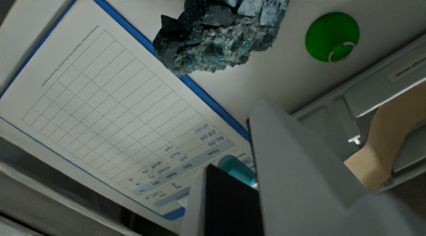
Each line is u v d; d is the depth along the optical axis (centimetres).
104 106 34.9
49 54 30.1
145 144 39.0
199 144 39.0
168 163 41.5
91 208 64.5
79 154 40.6
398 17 27.5
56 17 27.8
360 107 29.1
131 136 38.1
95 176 43.8
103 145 39.3
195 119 36.1
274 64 31.6
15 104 34.7
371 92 29.0
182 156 40.5
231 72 32.4
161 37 23.9
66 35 28.7
